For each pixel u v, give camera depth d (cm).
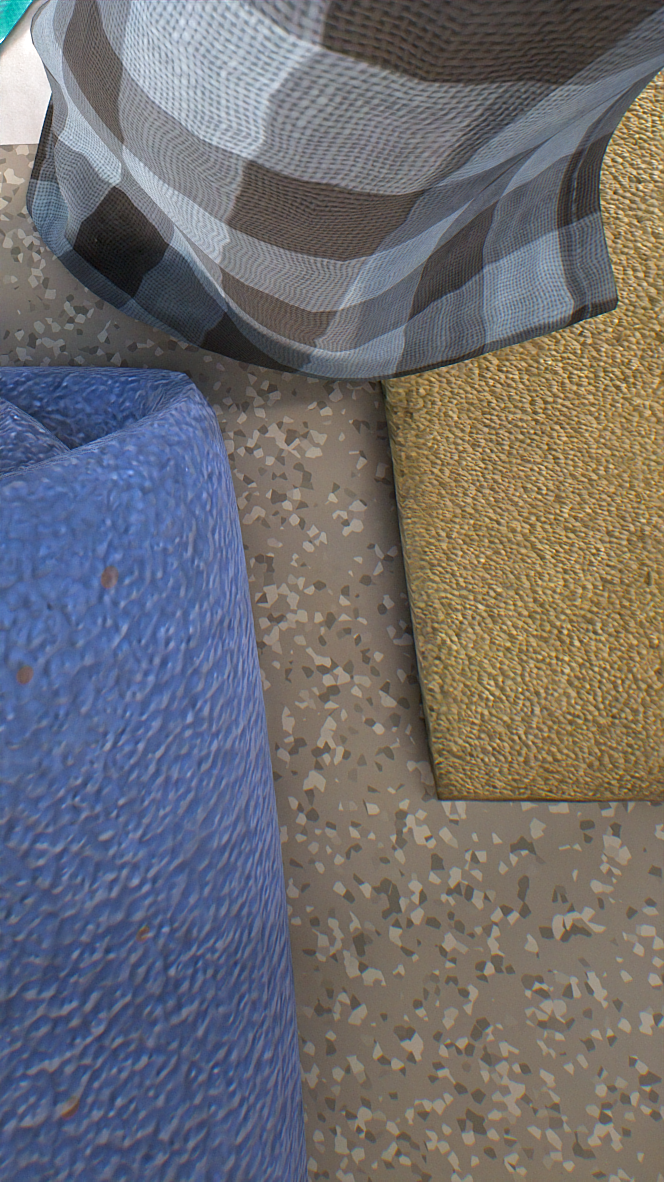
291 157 5.8
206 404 13.0
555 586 12.9
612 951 13.4
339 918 14.2
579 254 12.3
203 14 5.1
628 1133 13.2
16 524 9.6
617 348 13.2
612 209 13.4
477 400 13.4
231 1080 10.5
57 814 9.3
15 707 9.2
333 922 14.2
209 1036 10.4
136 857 9.9
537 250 12.0
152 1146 9.9
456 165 5.7
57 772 9.3
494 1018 13.7
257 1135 10.7
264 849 11.5
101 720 9.6
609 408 13.1
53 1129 9.4
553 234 12.0
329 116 5.1
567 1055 13.4
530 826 13.8
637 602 12.8
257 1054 10.8
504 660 13.0
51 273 15.8
